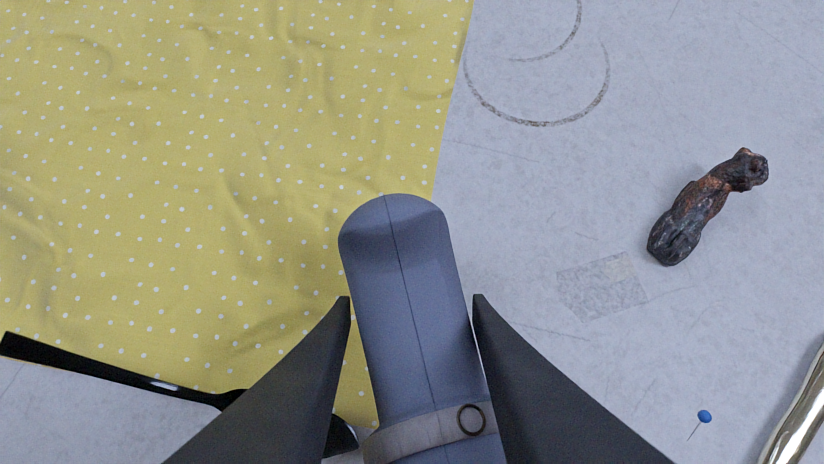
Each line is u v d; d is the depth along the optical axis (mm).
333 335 144
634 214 235
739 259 228
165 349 217
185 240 232
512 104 253
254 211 236
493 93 255
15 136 249
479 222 234
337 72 259
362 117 251
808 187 238
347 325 167
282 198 238
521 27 267
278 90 256
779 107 251
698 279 225
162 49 264
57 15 271
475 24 268
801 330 218
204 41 265
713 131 248
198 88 257
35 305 223
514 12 270
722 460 203
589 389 211
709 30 266
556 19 268
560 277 226
